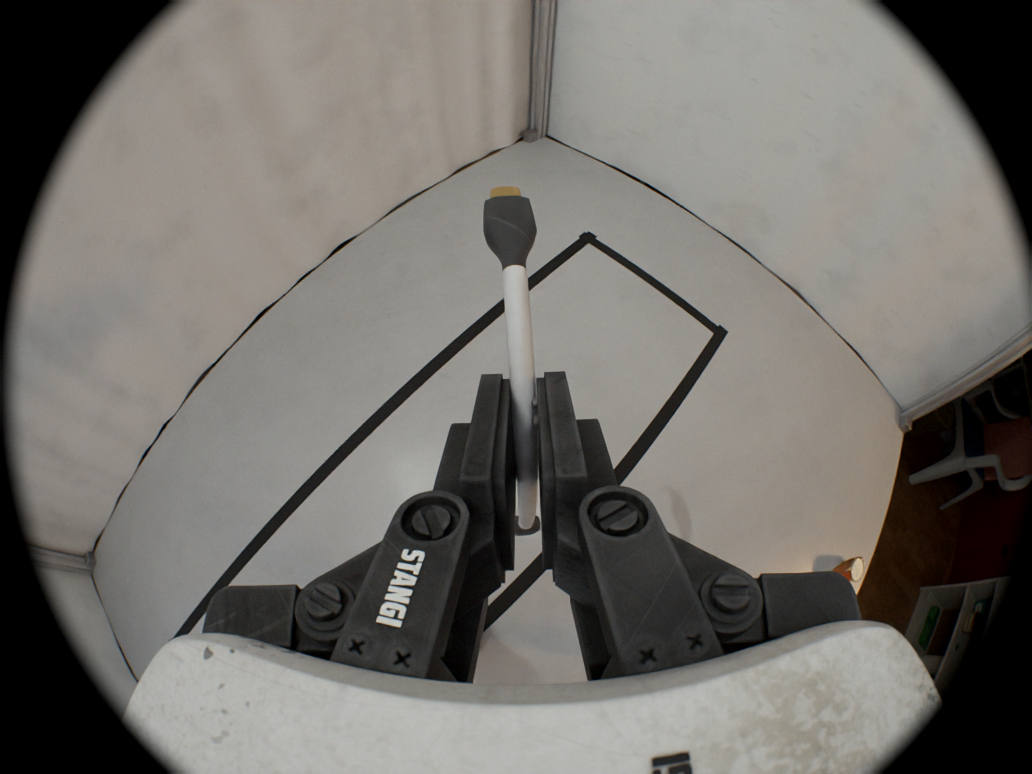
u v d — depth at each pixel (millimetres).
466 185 696
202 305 433
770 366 542
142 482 413
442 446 478
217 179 325
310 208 511
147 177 224
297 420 484
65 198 112
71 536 258
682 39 387
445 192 686
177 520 398
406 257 609
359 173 533
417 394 507
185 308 404
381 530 430
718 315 578
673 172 649
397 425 488
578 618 56
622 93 567
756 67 339
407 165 610
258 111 303
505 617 392
